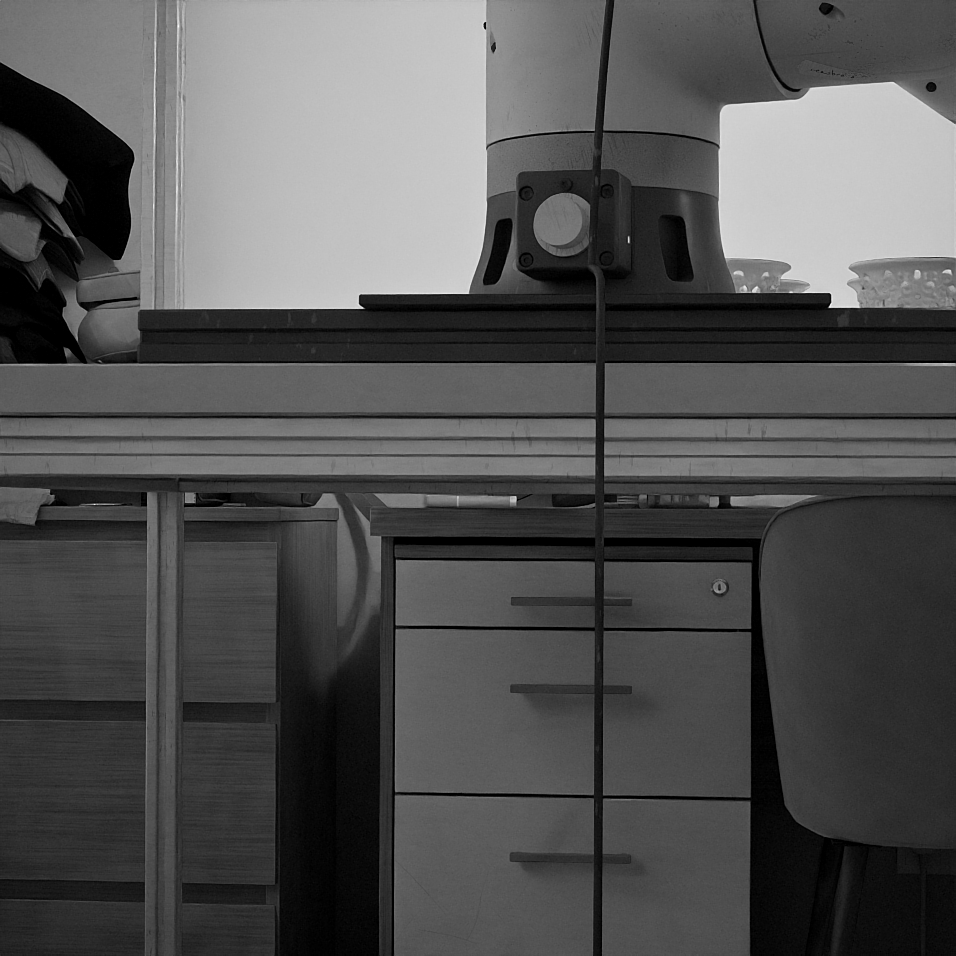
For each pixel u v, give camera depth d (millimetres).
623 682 2921
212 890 3091
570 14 1341
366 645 3562
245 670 3060
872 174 2562
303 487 2569
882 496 2603
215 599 3065
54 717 3114
